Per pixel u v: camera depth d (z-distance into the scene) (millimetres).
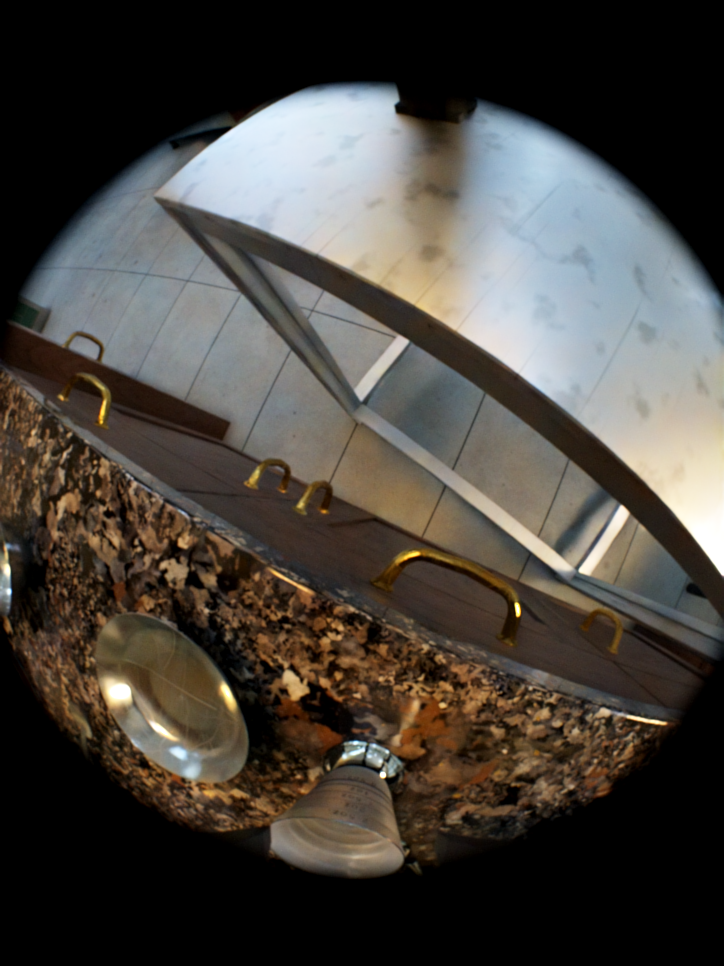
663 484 145
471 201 171
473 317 166
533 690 148
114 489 191
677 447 145
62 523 199
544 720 145
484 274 167
